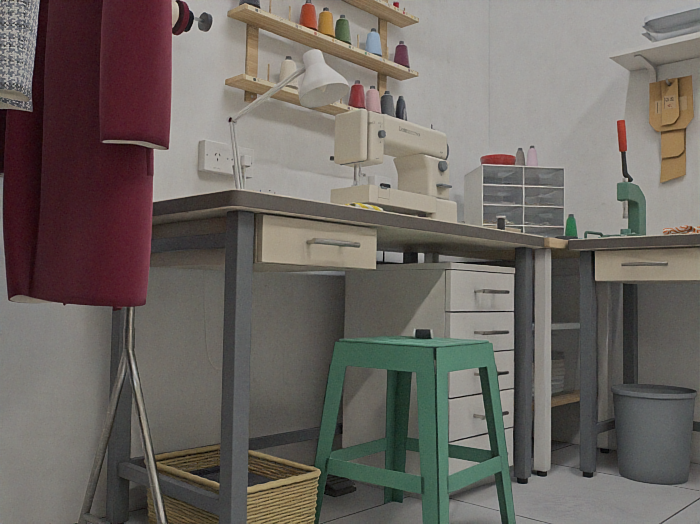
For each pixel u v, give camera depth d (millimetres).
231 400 1312
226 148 1972
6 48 969
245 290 1336
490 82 3056
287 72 2097
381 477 1506
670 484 2099
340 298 2340
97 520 1438
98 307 1715
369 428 2054
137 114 1100
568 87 2796
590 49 2738
